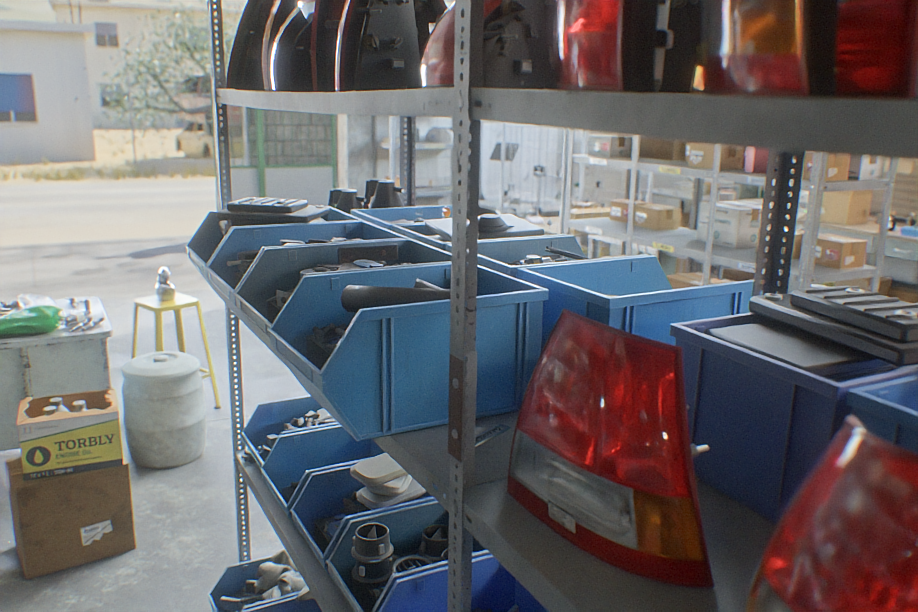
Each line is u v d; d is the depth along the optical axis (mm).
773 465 1111
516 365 1480
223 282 1916
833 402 1017
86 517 3142
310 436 2287
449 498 1198
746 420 1146
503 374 1473
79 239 10126
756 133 635
